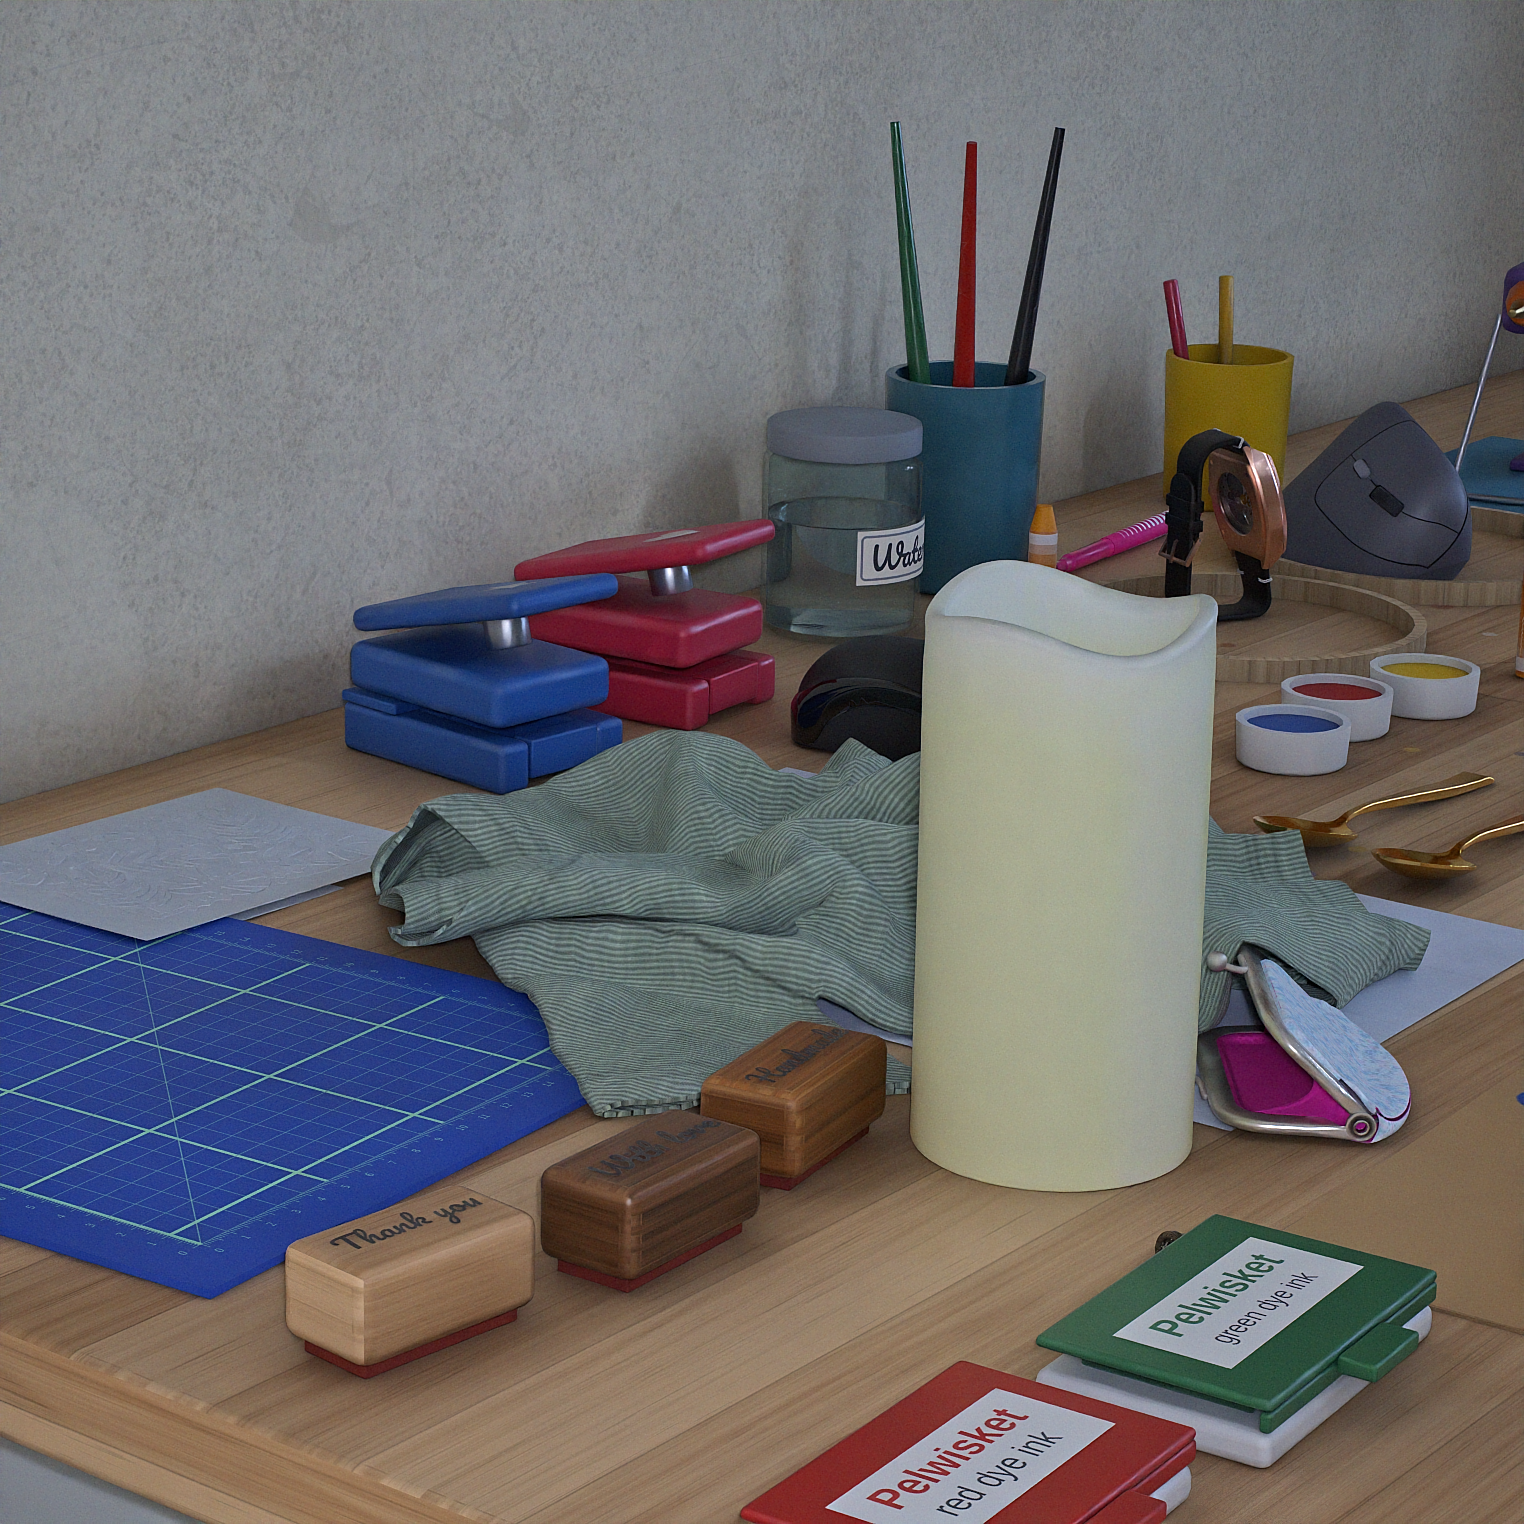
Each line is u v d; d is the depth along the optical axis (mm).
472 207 1458
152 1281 939
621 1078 1059
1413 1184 1012
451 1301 898
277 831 1289
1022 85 1737
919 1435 828
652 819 1239
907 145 1675
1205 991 1102
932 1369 901
